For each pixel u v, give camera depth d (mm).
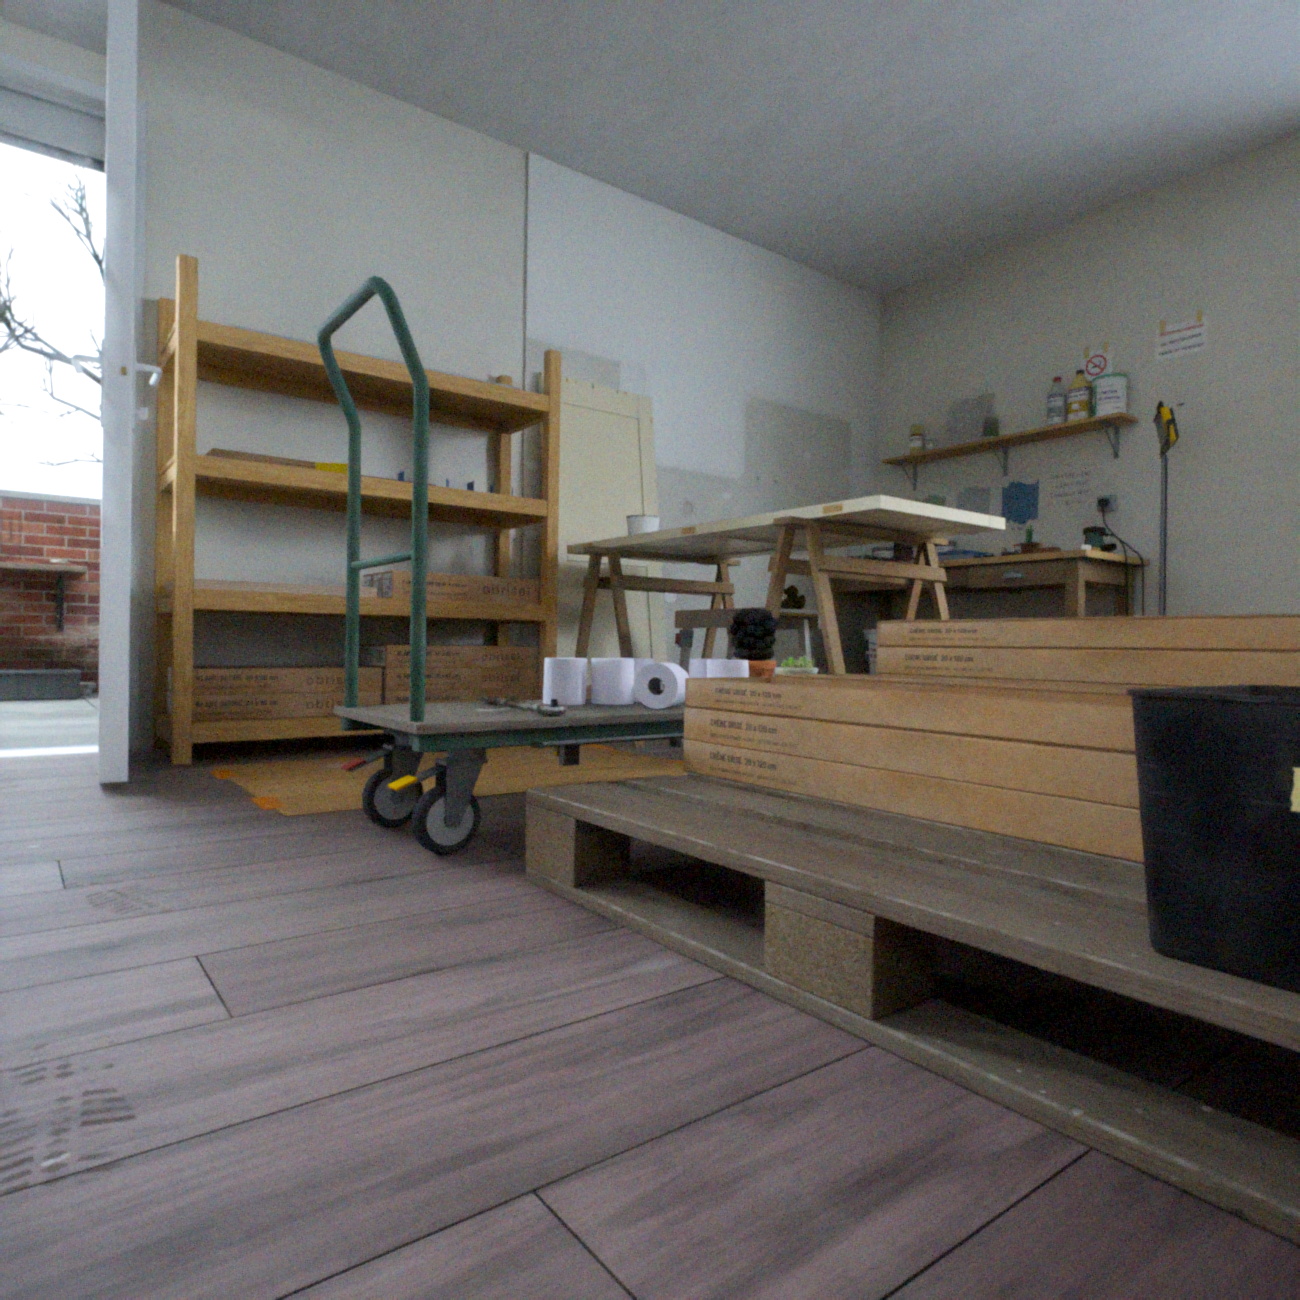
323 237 3160
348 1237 529
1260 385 3552
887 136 3518
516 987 917
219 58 2942
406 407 3304
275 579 3073
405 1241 526
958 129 3463
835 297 4866
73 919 1115
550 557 3248
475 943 1049
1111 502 3984
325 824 1714
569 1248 522
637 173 3822
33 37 2628
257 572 3036
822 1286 494
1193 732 610
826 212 4139
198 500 2919
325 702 2815
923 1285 496
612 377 3939
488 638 3588
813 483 4775
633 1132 647
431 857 1464
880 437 5101
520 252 3656
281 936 1063
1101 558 3602
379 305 3290
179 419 2486
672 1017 848
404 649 2975
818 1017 848
